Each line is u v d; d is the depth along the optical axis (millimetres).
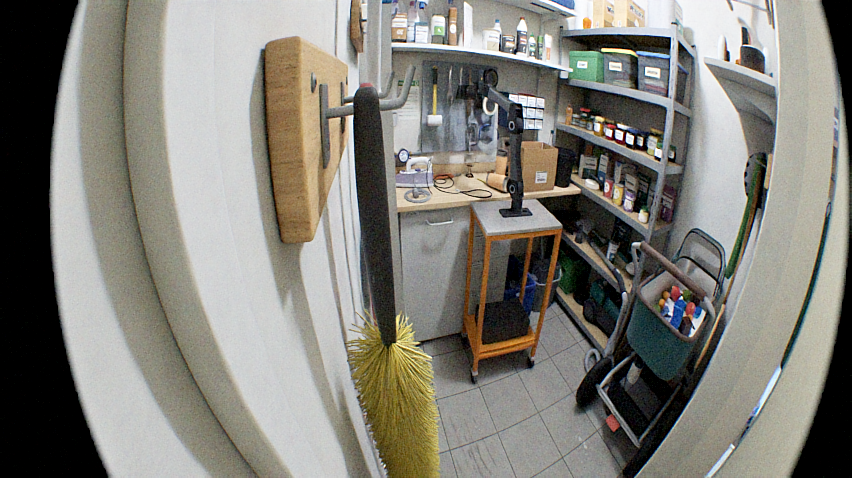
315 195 128
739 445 196
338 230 327
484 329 1495
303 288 149
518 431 1237
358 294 536
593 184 1754
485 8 1671
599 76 1628
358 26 493
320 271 203
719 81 492
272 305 96
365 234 175
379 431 216
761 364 216
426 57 1655
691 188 1177
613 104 1839
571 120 2161
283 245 119
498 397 1440
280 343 98
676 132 1270
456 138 1860
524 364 1647
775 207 236
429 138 1799
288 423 60
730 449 399
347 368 276
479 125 1887
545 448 1125
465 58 1736
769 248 254
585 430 1168
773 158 251
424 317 1703
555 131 2072
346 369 268
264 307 87
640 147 1388
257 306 80
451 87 1712
